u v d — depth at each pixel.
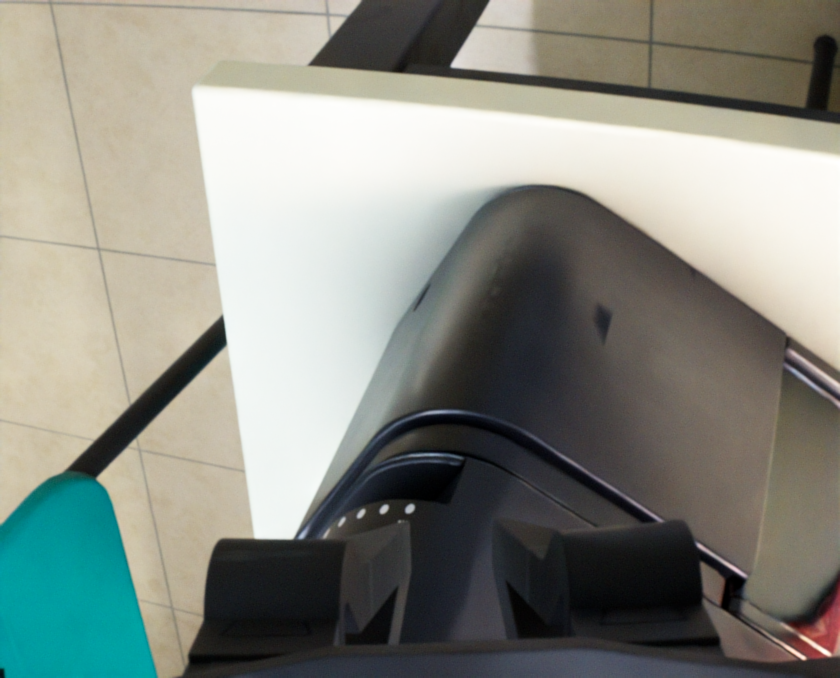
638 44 1.148
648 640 0.154
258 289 0.530
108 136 1.492
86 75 1.453
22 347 1.773
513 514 0.328
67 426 1.830
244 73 0.489
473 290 0.404
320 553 0.179
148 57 1.403
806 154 0.392
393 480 0.355
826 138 0.397
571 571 0.169
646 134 0.415
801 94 1.098
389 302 0.504
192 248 1.537
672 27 1.122
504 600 0.229
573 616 0.165
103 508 0.803
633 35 1.145
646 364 0.388
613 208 0.437
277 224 0.506
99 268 1.622
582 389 0.370
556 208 0.430
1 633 0.742
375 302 0.507
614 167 0.427
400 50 0.537
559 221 0.424
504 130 0.438
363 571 0.193
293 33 1.308
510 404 0.356
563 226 0.422
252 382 0.562
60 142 1.528
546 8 1.169
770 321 0.430
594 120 0.425
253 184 0.500
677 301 0.416
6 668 0.753
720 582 0.342
